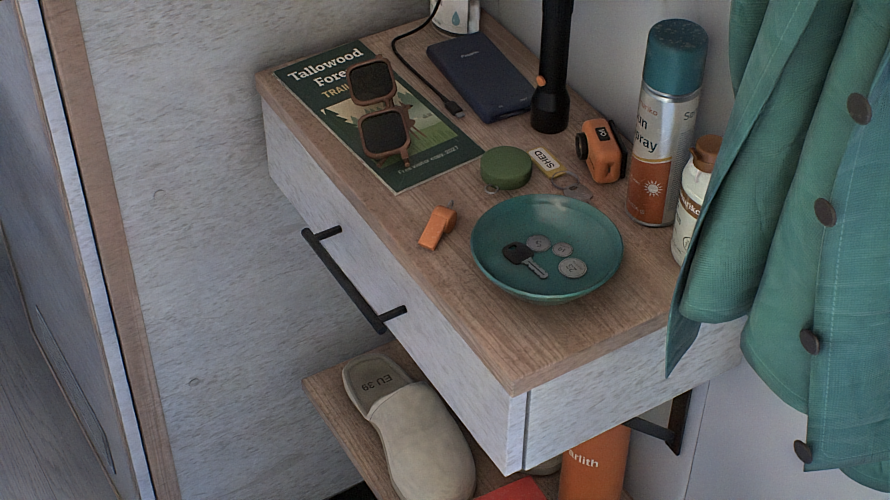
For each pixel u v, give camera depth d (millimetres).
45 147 1376
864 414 879
